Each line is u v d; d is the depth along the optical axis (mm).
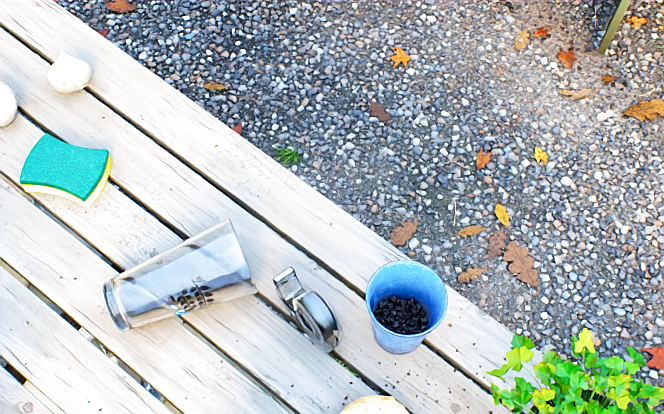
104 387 952
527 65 2200
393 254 1041
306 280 1021
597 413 820
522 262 1925
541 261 1936
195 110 1132
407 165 2047
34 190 1061
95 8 2238
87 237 1038
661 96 2167
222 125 1122
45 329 982
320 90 2143
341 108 2120
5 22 1189
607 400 874
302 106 2111
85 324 986
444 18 2268
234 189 1077
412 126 2100
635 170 2063
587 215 2000
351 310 1005
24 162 1085
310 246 1042
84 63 1112
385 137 2080
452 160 2054
